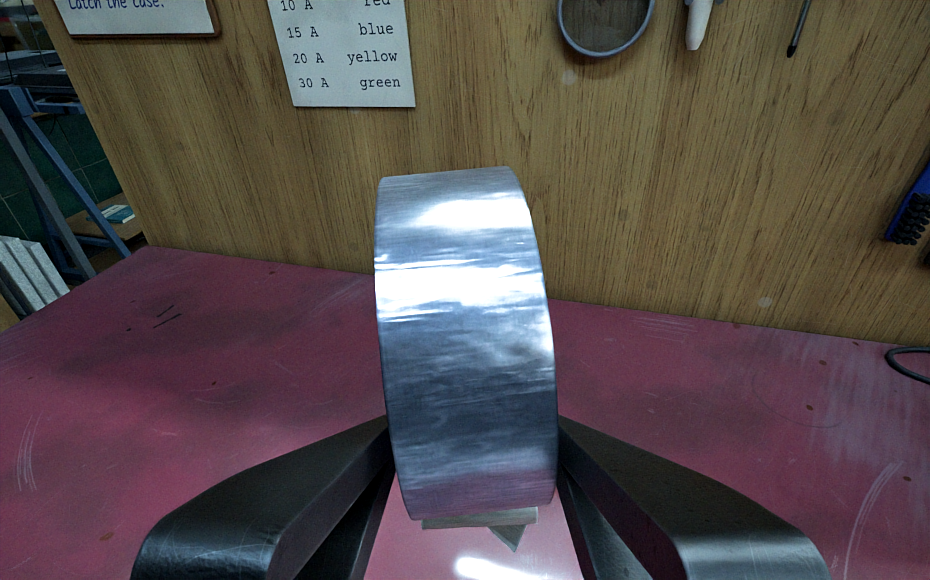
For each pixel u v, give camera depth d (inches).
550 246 21.49
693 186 18.26
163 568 2.52
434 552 13.20
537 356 4.04
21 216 87.98
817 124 15.99
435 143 20.24
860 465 14.94
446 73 18.47
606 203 19.61
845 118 15.68
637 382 18.22
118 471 15.77
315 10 18.39
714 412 16.89
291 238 25.67
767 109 16.15
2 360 20.69
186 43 20.87
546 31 16.69
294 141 22.15
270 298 23.89
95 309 23.66
